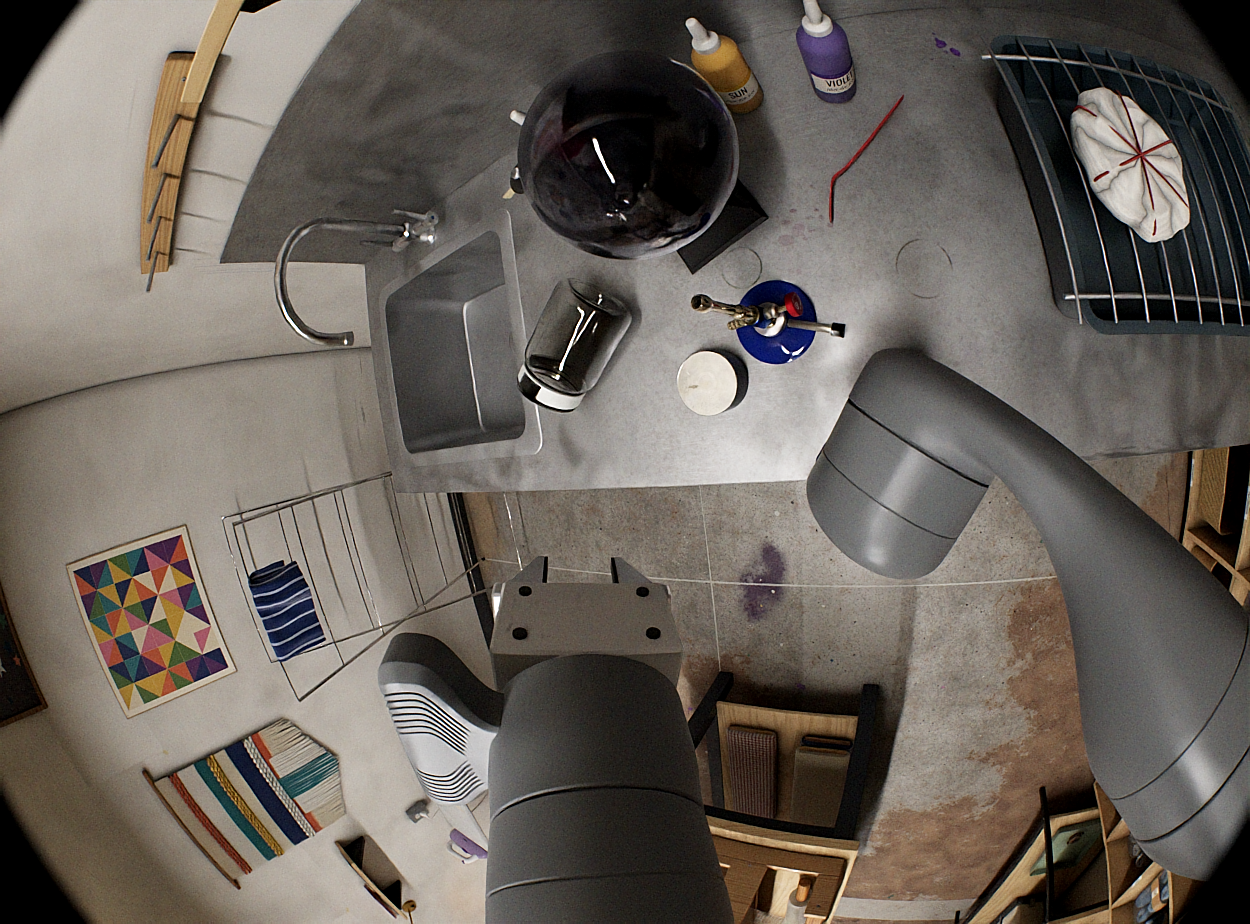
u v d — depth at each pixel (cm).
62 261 21.7
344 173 53.1
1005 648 106.9
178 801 68.5
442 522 219.6
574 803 9.1
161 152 19.9
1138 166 12.6
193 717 92.0
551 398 57.4
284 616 103.4
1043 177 23.5
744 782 145.0
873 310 43.0
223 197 42.3
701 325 54.1
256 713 118.0
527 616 17.7
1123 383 27.3
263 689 124.1
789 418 50.9
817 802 124.2
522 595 19.0
